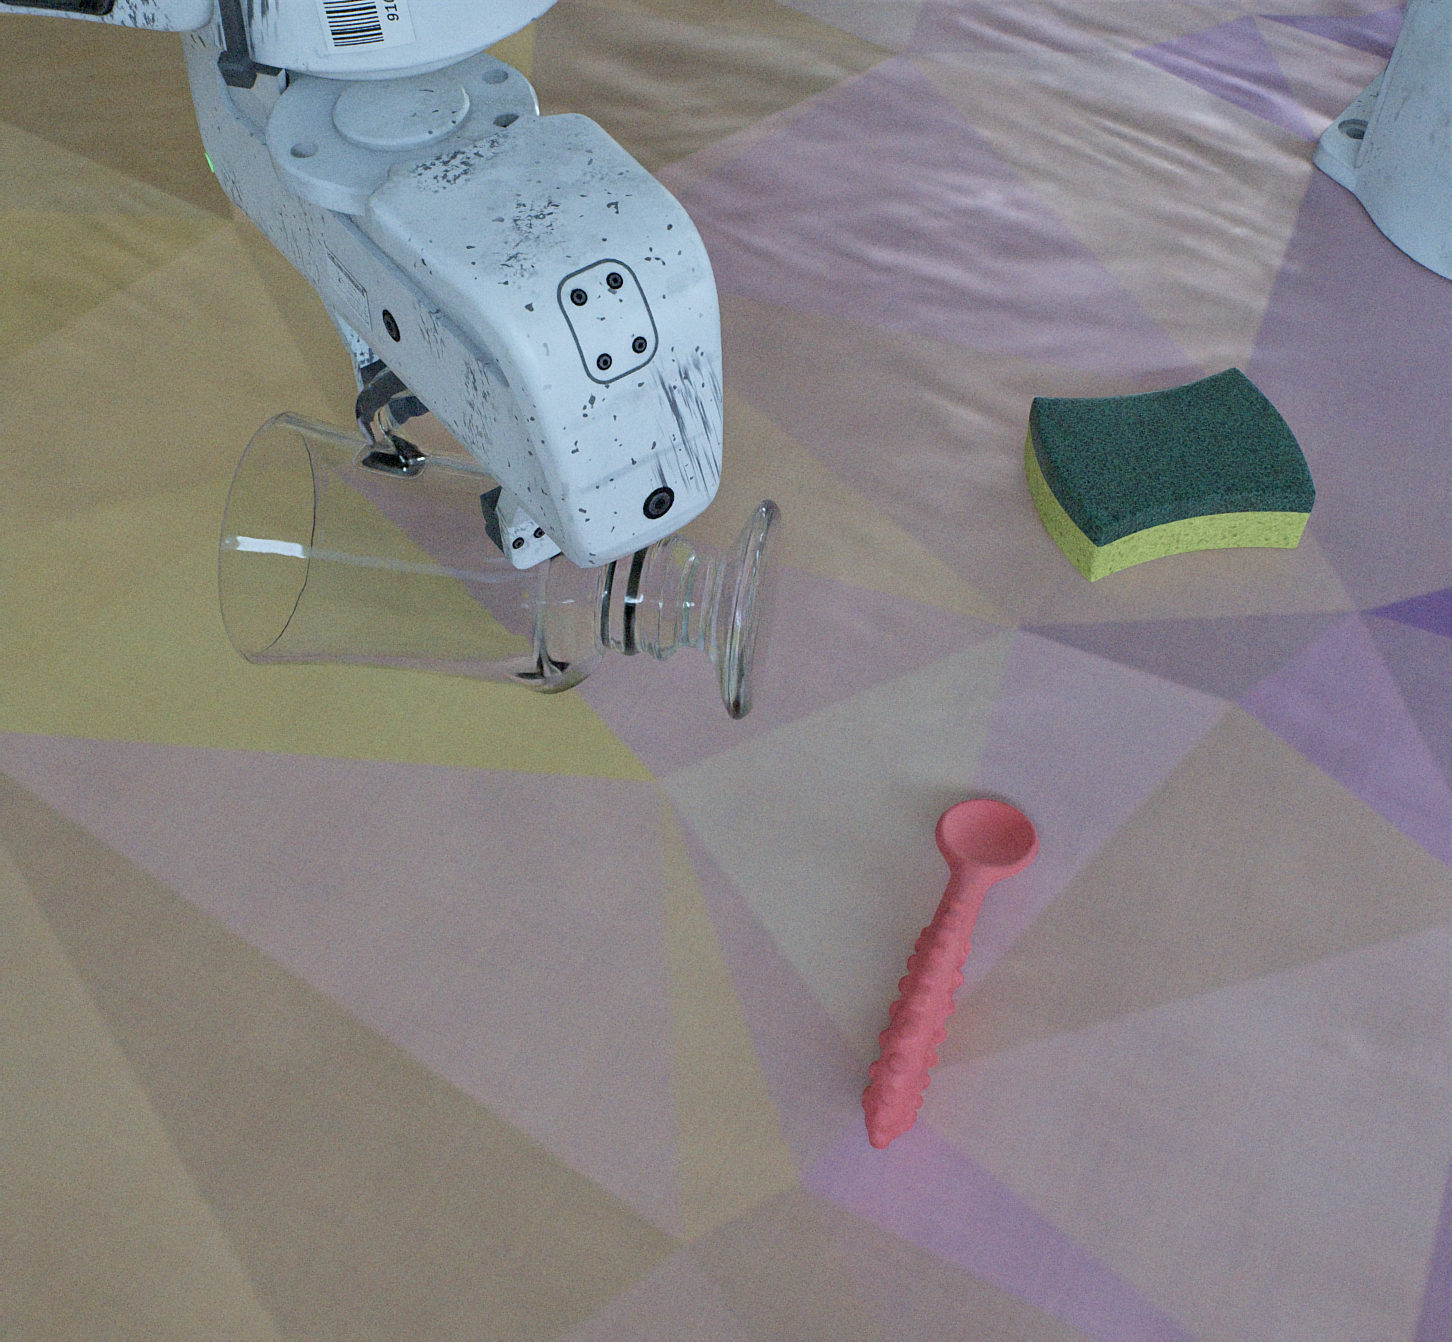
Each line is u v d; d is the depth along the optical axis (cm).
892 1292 46.8
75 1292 46.9
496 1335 46.1
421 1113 50.1
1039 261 75.3
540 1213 48.2
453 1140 49.6
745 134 81.6
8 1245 47.7
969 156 80.4
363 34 35.4
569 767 58.0
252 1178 48.9
